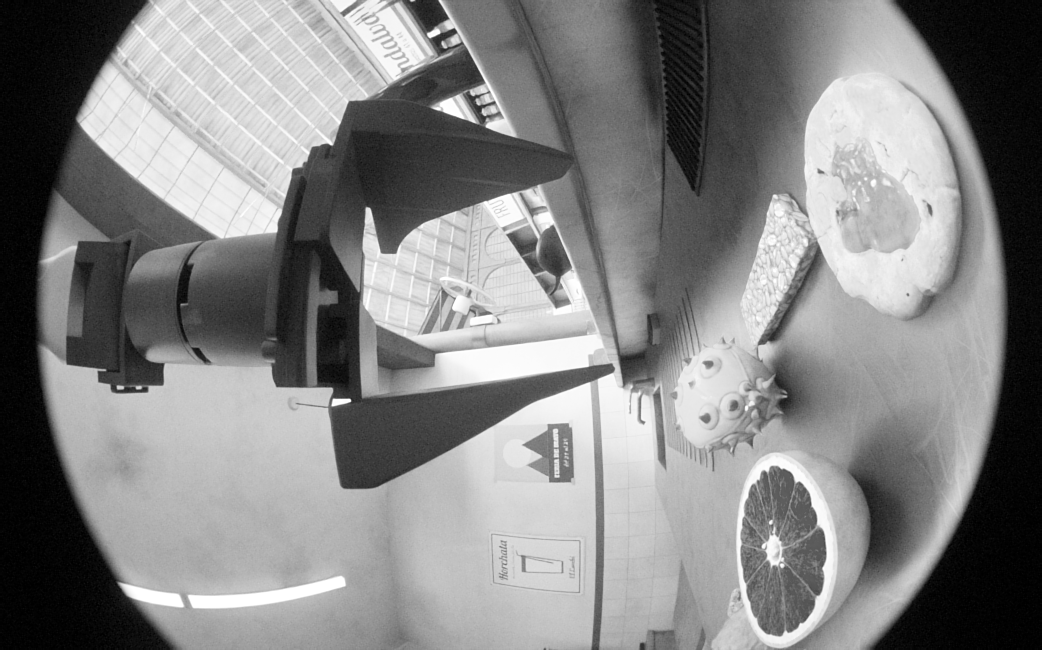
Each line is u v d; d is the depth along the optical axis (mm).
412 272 11988
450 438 65
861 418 71
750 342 222
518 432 1739
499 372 1932
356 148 83
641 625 985
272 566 811
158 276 55
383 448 59
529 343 1934
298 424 1365
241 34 3261
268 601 619
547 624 1164
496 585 1373
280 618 623
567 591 1239
